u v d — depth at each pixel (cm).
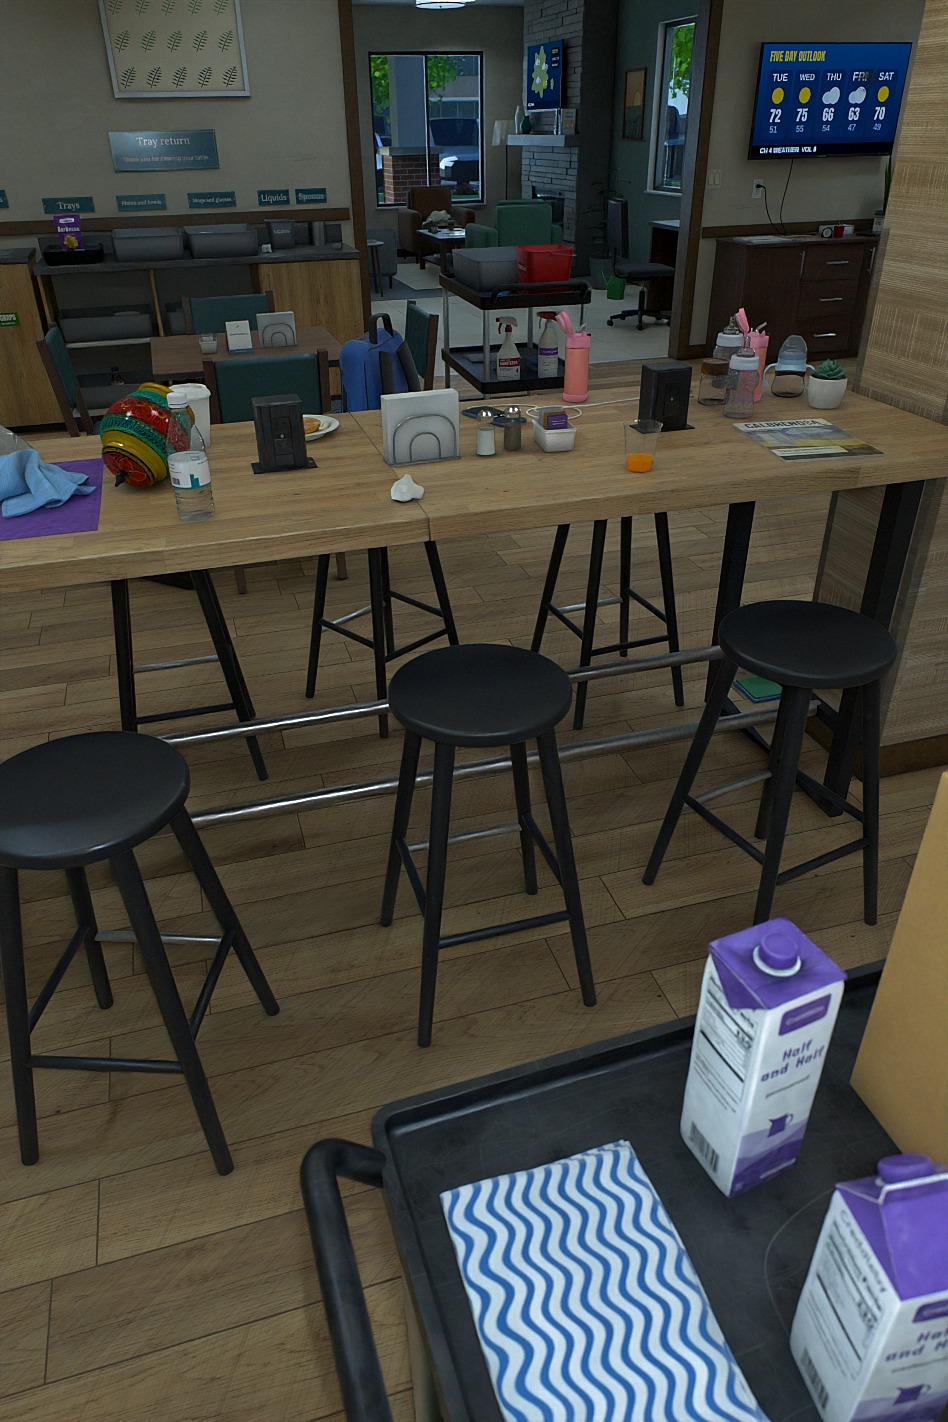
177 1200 160.3
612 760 268.2
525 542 408.8
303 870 231.0
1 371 549.0
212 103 553.7
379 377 242.6
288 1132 170.8
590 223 1077.2
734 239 661.8
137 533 159.7
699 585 367.7
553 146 1051.8
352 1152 75.5
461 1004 194.9
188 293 598.4
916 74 201.2
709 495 177.2
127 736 156.7
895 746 253.7
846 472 183.1
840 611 191.3
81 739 156.2
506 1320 68.7
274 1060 184.0
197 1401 134.9
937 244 203.3
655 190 981.8
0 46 514.9
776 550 395.9
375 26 1164.9
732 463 185.9
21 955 148.5
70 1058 156.8
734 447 194.9
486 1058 183.5
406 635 336.4
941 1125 74.1
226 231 582.3
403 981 200.4
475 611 351.9
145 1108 175.5
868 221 697.5
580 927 184.6
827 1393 62.2
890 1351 55.3
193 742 232.6
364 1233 155.0
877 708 185.2
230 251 544.3
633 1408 63.9
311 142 577.2
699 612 347.5
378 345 242.0
